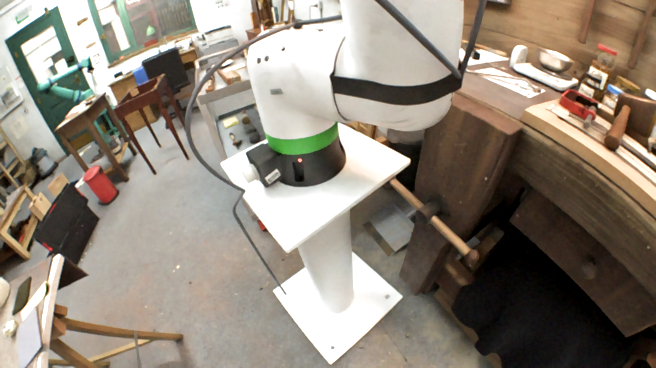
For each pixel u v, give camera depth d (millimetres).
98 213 1503
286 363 807
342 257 637
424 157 548
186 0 2505
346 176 435
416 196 640
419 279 804
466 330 814
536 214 413
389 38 176
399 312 935
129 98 1624
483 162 398
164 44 2633
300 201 398
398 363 780
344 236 583
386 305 953
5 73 1209
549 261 509
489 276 640
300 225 361
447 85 220
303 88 280
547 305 473
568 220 344
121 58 2374
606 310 273
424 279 772
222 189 1596
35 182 2136
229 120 1368
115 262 1158
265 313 968
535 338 477
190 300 1007
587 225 277
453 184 493
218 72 972
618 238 224
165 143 2221
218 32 2574
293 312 958
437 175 531
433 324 876
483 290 633
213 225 1361
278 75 287
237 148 1118
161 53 1907
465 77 509
